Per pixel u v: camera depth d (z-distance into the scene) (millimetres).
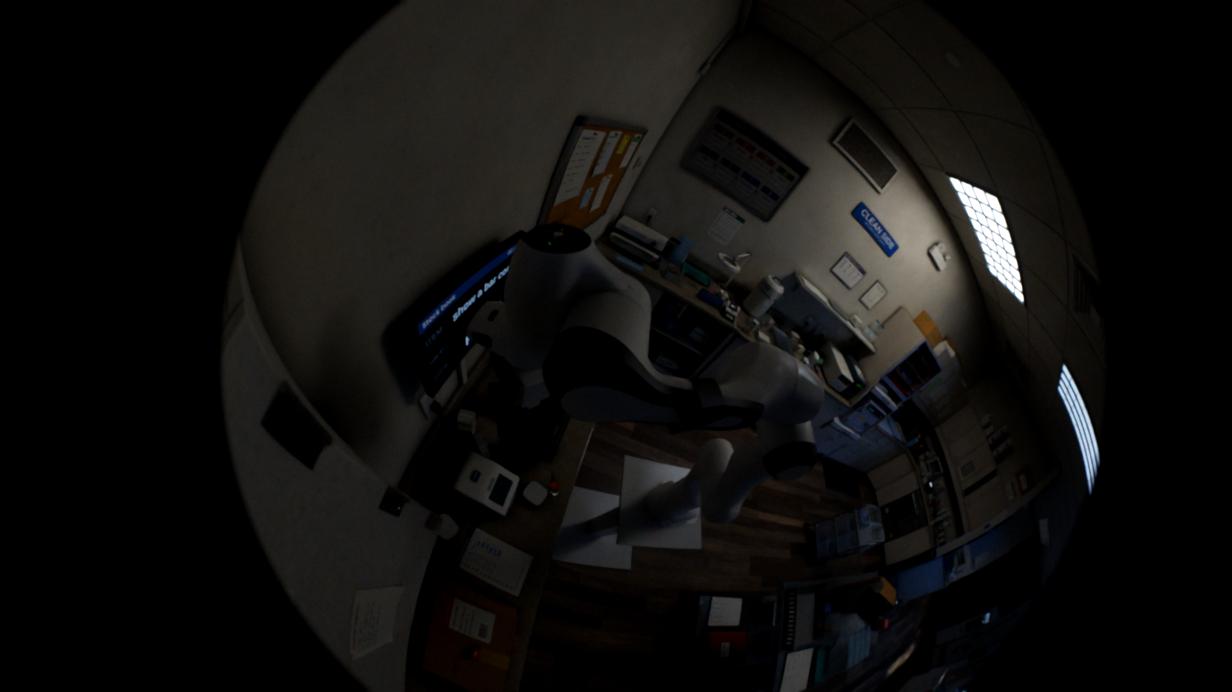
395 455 446
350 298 207
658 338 2849
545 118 433
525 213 669
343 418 239
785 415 382
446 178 296
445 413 683
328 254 135
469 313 524
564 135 567
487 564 551
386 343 335
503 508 615
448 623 294
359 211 158
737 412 301
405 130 150
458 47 106
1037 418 1018
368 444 325
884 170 1434
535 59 248
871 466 3282
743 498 652
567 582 1243
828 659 651
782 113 1390
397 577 142
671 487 861
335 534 58
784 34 815
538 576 608
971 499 1773
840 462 3376
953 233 1508
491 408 809
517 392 375
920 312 2196
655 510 894
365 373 290
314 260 113
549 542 697
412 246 308
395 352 372
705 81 1319
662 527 891
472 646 284
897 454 3014
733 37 993
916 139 947
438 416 665
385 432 389
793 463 418
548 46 239
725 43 1032
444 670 178
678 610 1388
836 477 3122
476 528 602
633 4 252
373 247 218
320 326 157
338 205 116
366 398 305
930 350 1885
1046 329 548
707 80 1311
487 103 252
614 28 310
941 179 1073
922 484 2602
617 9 245
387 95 79
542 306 262
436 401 595
